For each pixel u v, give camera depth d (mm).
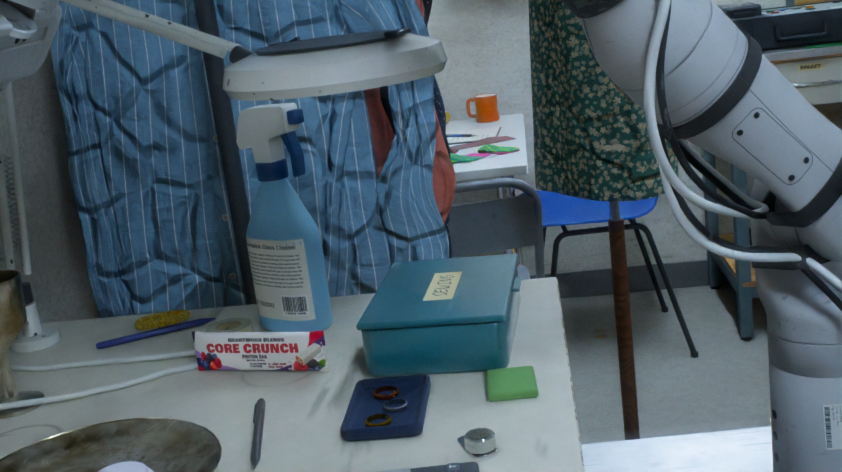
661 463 1065
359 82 810
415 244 1412
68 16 1380
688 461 1062
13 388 1046
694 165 846
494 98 3469
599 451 1106
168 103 1398
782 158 798
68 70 1394
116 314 1485
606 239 3848
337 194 1411
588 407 2972
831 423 894
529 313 1134
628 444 1113
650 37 737
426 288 1074
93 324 1290
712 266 3775
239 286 1453
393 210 1405
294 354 1039
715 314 3557
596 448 1113
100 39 1378
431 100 1372
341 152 1395
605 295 3884
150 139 1410
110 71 1389
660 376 3118
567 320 3676
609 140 1879
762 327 3392
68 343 1229
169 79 1390
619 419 2874
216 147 1406
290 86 811
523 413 892
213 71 1298
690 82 754
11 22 846
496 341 977
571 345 3444
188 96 1395
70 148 1418
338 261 1434
